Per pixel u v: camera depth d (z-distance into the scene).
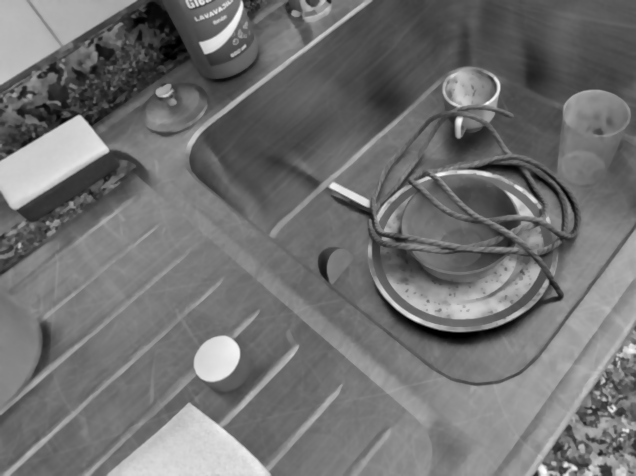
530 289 0.542
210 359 0.352
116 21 0.515
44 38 0.486
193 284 0.414
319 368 0.364
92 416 0.364
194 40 0.497
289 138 0.594
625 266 0.373
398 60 0.671
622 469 0.306
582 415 0.324
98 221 0.457
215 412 0.355
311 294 0.390
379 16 0.609
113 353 0.389
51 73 0.494
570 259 0.576
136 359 0.383
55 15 0.483
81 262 0.438
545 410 0.325
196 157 0.502
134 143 0.501
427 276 0.579
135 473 0.336
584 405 0.327
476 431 0.324
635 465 0.306
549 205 0.618
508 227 0.566
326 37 0.565
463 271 0.514
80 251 0.445
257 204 0.604
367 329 0.369
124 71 0.545
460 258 0.580
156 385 0.371
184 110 0.507
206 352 0.355
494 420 0.326
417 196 0.573
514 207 0.548
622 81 0.617
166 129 0.499
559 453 0.314
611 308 0.358
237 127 0.534
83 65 0.512
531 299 0.534
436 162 0.674
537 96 0.716
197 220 0.445
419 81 0.724
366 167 0.683
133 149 0.497
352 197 0.641
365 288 0.585
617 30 0.581
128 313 0.406
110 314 0.404
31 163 0.460
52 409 0.370
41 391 0.378
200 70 0.533
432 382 0.344
